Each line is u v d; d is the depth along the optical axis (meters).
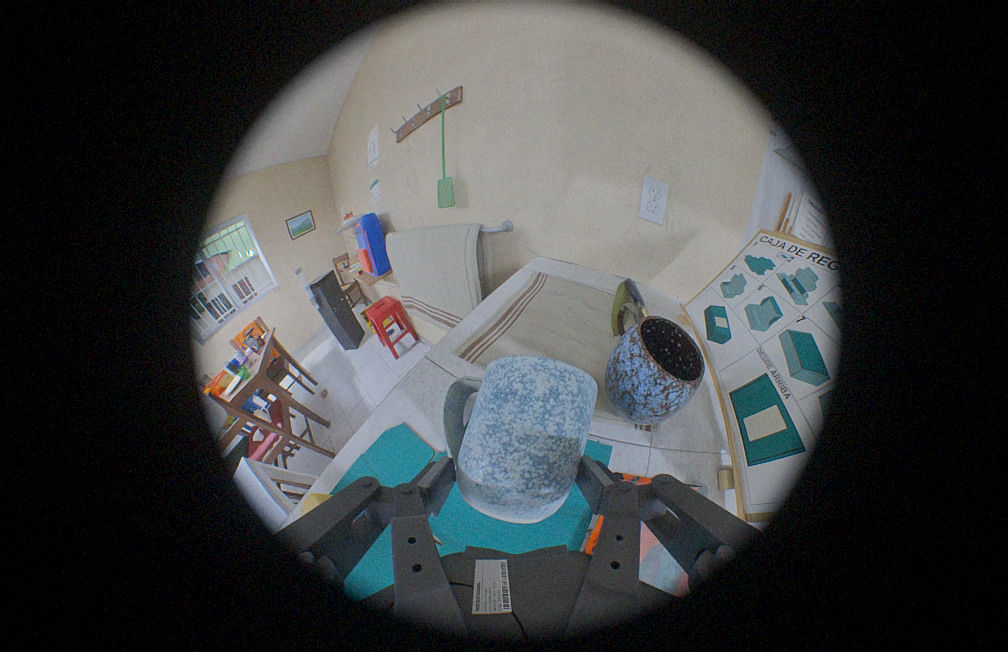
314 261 1.111
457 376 0.186
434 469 0.057
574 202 0.354
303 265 0.961
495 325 0.255
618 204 0.302
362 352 1.256
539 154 0.302
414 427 0.130
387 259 0.804
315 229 0.964
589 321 0.261
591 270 0.425
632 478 0.080
